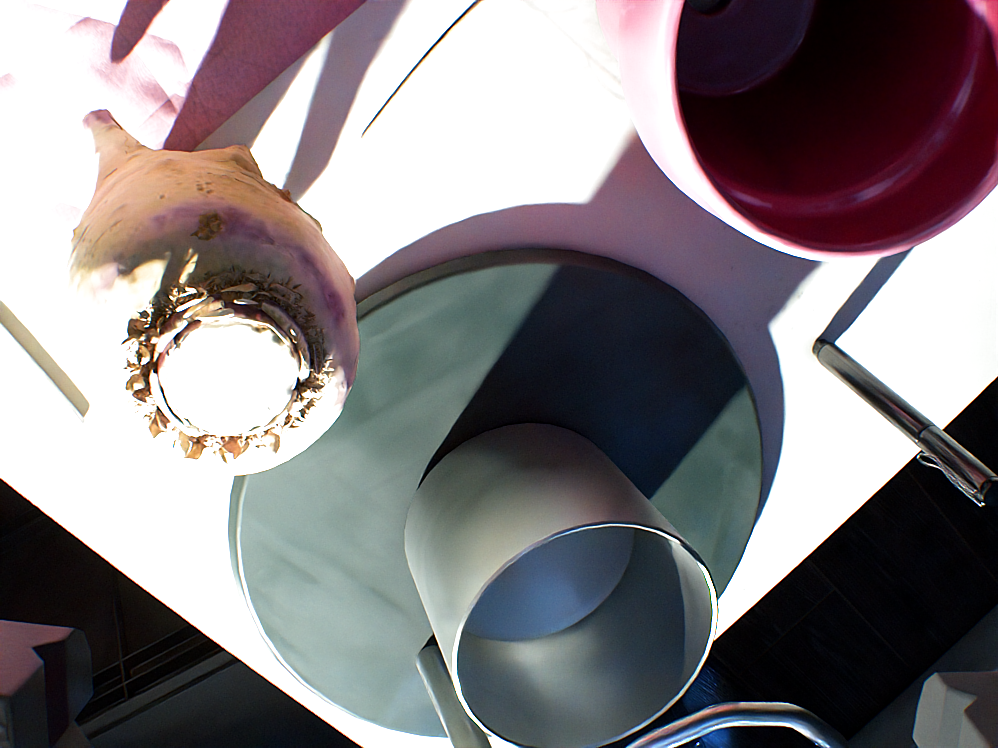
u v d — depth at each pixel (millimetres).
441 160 554
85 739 106
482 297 568
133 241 397
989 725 90
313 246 415
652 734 412
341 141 540
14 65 492
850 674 1941
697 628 557
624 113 567
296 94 527
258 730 1189
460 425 588
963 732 93
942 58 504
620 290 584
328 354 418
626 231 588
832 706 1956
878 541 1859
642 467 621
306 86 527
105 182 453
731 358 612
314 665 614
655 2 427
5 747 88
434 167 554
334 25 521
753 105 556
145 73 508
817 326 633
